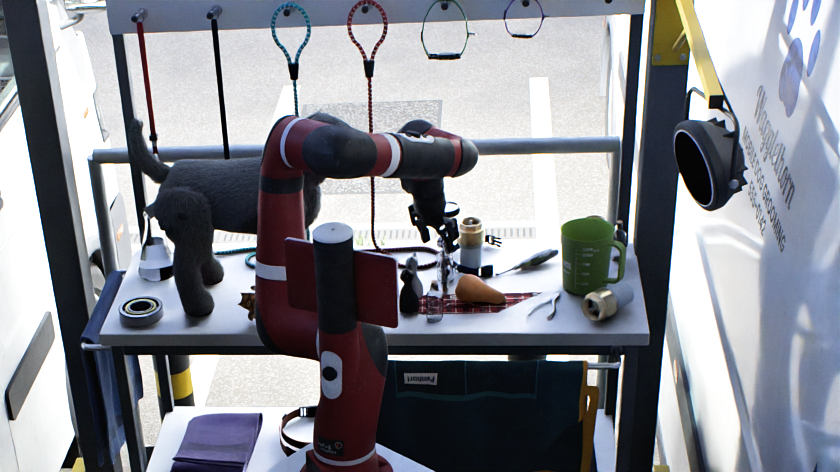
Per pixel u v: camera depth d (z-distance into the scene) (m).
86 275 3.950
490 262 3.676
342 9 3.420
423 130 3.228
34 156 3.725
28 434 4.690
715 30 3.914
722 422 3.543
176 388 4.496
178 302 3.647
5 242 4.445
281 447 3.965
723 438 3.525
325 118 3.352
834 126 2.694
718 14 3.890
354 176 2.932
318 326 3.012
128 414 3.698
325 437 3.113
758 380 3.143
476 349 3.447
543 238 6.686
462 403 3.418
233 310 3.588
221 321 3.548
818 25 2.885
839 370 2.497
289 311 3.118
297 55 3.453
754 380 3.191
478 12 3.377
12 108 4.500
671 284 4.568
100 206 3.884
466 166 3.158
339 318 2.961
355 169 2.907
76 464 4.413
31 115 3.661
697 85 4.045
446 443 3.484
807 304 2.739
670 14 3.284
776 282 2.985
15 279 4.568
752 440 3.202
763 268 3.106
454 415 3.435
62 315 3.989
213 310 3.597
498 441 3.497
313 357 3.127
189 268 3.498
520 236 6.718
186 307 3.562
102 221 3.908
